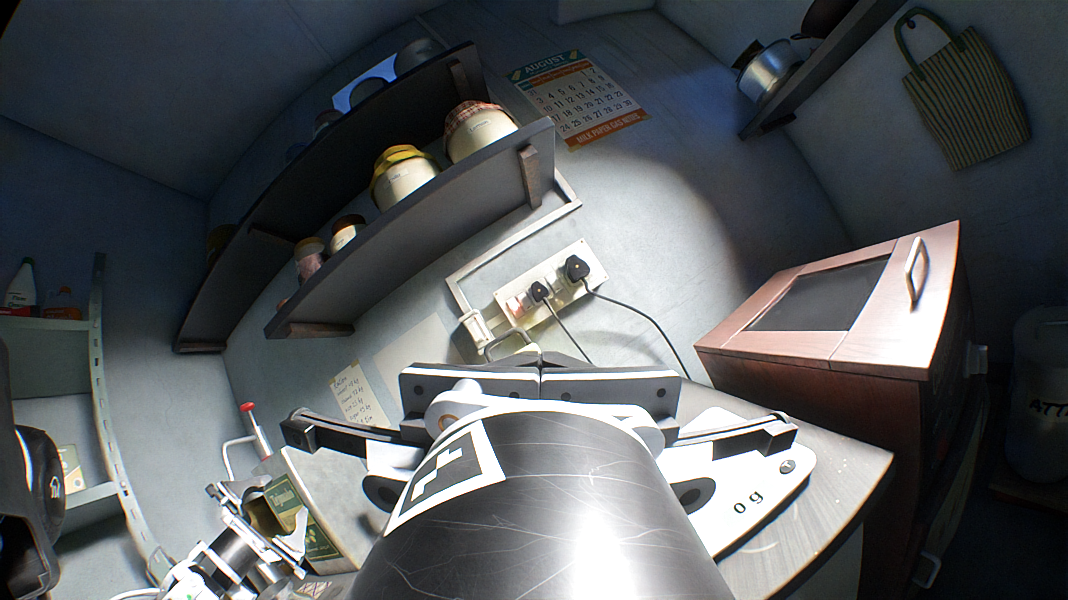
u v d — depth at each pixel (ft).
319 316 1.629
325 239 2.209
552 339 2.105
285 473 1.204
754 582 0.351
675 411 0.247
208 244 1.516
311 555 1.135
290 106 2.432
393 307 2.141
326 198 1.956
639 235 2.164
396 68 1.718
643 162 2.221
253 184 2.322
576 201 2.153
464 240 2.146
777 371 0.994
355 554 1.203
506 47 2.382
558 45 2.375
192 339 1.554
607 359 2.088
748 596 0.325
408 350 2.108
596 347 2.096
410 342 2.113
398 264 1.815
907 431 0.338
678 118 2.267
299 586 0.955
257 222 1.512
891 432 0.405
